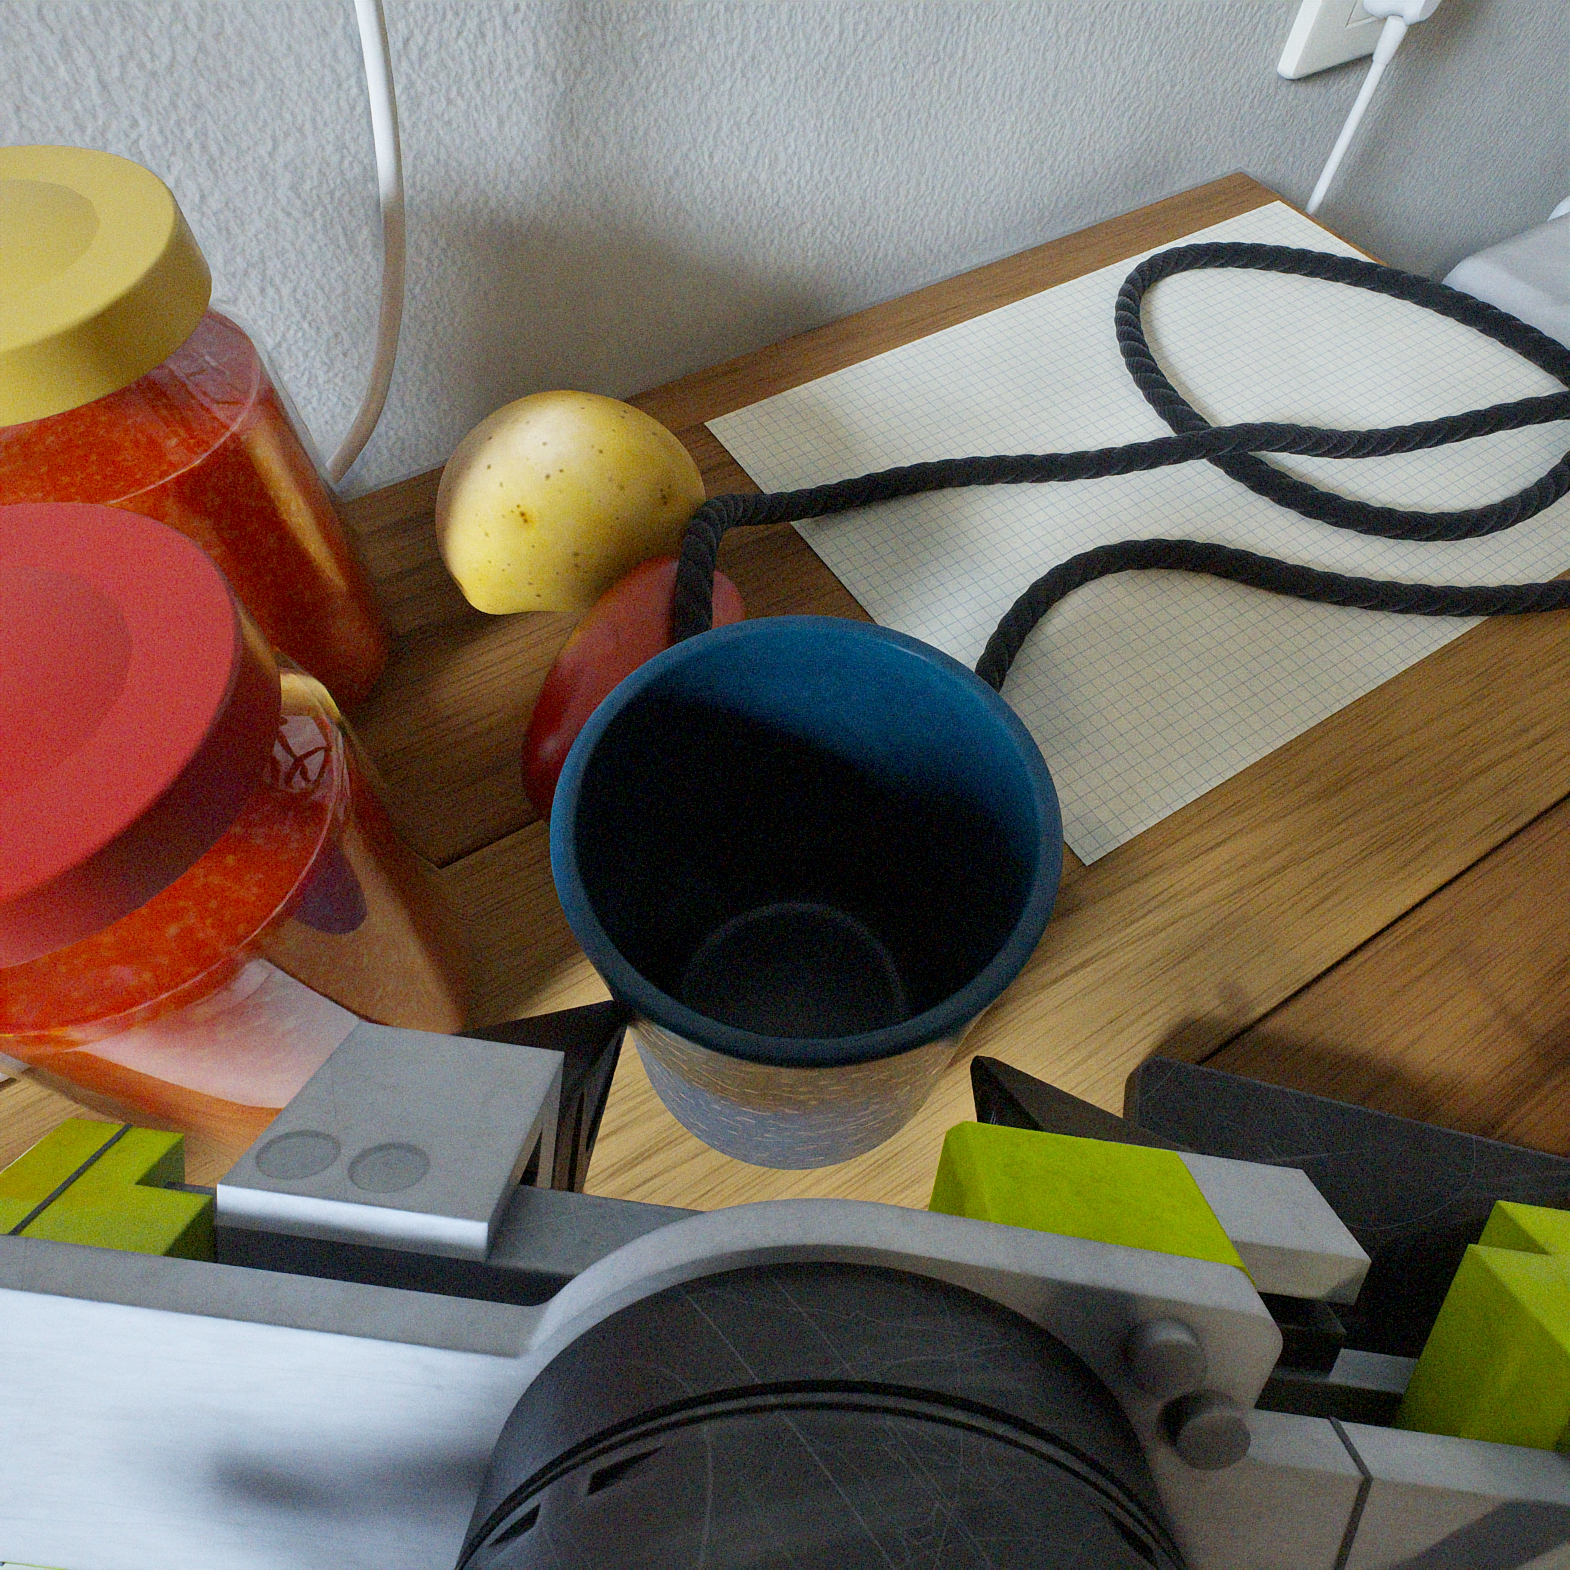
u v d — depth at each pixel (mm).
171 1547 80
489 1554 61
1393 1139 220
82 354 175
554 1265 83
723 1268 71
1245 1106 223
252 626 144
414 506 328
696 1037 131
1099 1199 82
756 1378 62
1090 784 277
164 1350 74
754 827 218
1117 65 383
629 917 188
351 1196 82
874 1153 225
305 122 255
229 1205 81
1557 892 264
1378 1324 197
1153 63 392
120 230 185
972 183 388
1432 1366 95
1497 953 254
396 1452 77
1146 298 397
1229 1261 77
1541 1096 235
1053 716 289
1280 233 423
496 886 258
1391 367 377
